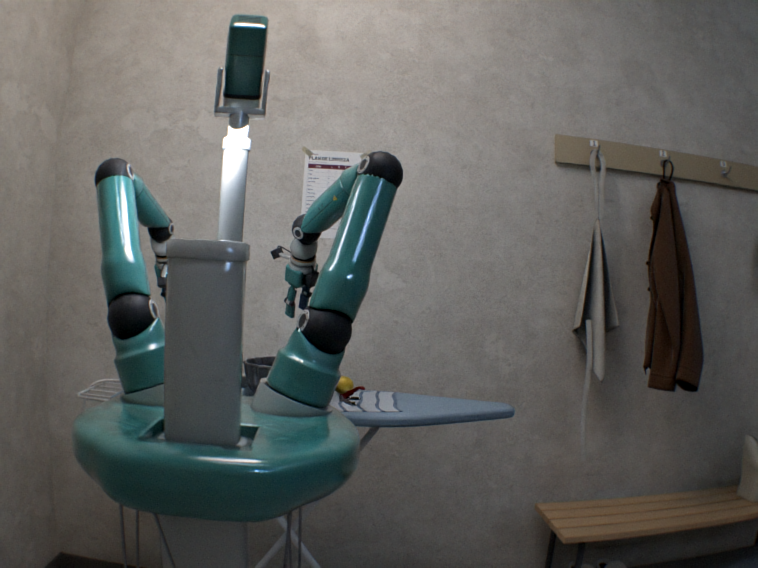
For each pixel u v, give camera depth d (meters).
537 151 2.115
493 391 2.113
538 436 2.123
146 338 1.158
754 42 2.164
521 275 2.115
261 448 0.929
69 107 2.033
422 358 2.101
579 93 2.122
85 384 2.044
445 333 2.104
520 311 2.116
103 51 2.037
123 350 1.150
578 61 2.122
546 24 2.115
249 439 1.024
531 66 2.113
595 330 2.009
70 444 2.042
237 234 1.197
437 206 2.099
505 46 2.108
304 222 1.430
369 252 1.212
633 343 2.138
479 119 2.105
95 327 2.045
